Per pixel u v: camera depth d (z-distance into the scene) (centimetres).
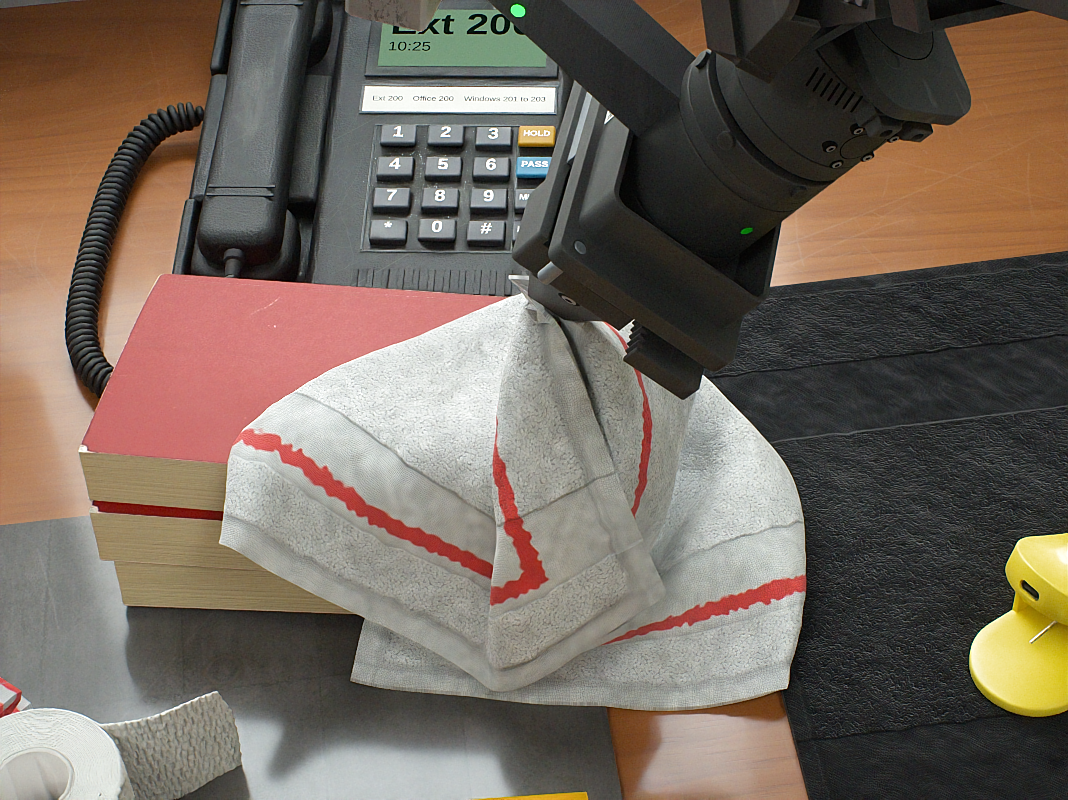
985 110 108.7
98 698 84.4
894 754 81.3
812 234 102.6
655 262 68.2
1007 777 80.4
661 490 81.7
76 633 86.6
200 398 84.5
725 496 86.1
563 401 76.9
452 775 81.3
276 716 83.5
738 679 83.6
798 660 84.5
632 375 78.2
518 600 79.2
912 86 63.4
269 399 84.3
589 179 69.4
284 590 85.8
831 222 103.1
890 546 88.4
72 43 115.1
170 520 83.5
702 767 81.6
